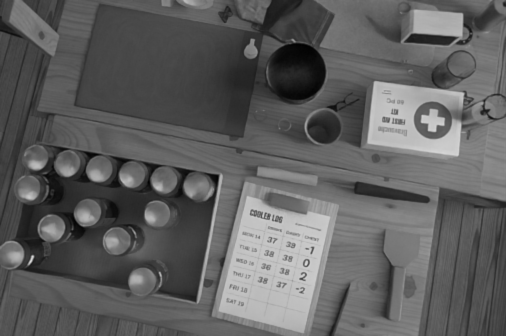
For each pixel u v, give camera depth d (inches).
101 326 70.23
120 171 35.75
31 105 74.52
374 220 39.91
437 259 71.10
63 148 39.87
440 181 41.07
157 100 41.90
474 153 41.35
